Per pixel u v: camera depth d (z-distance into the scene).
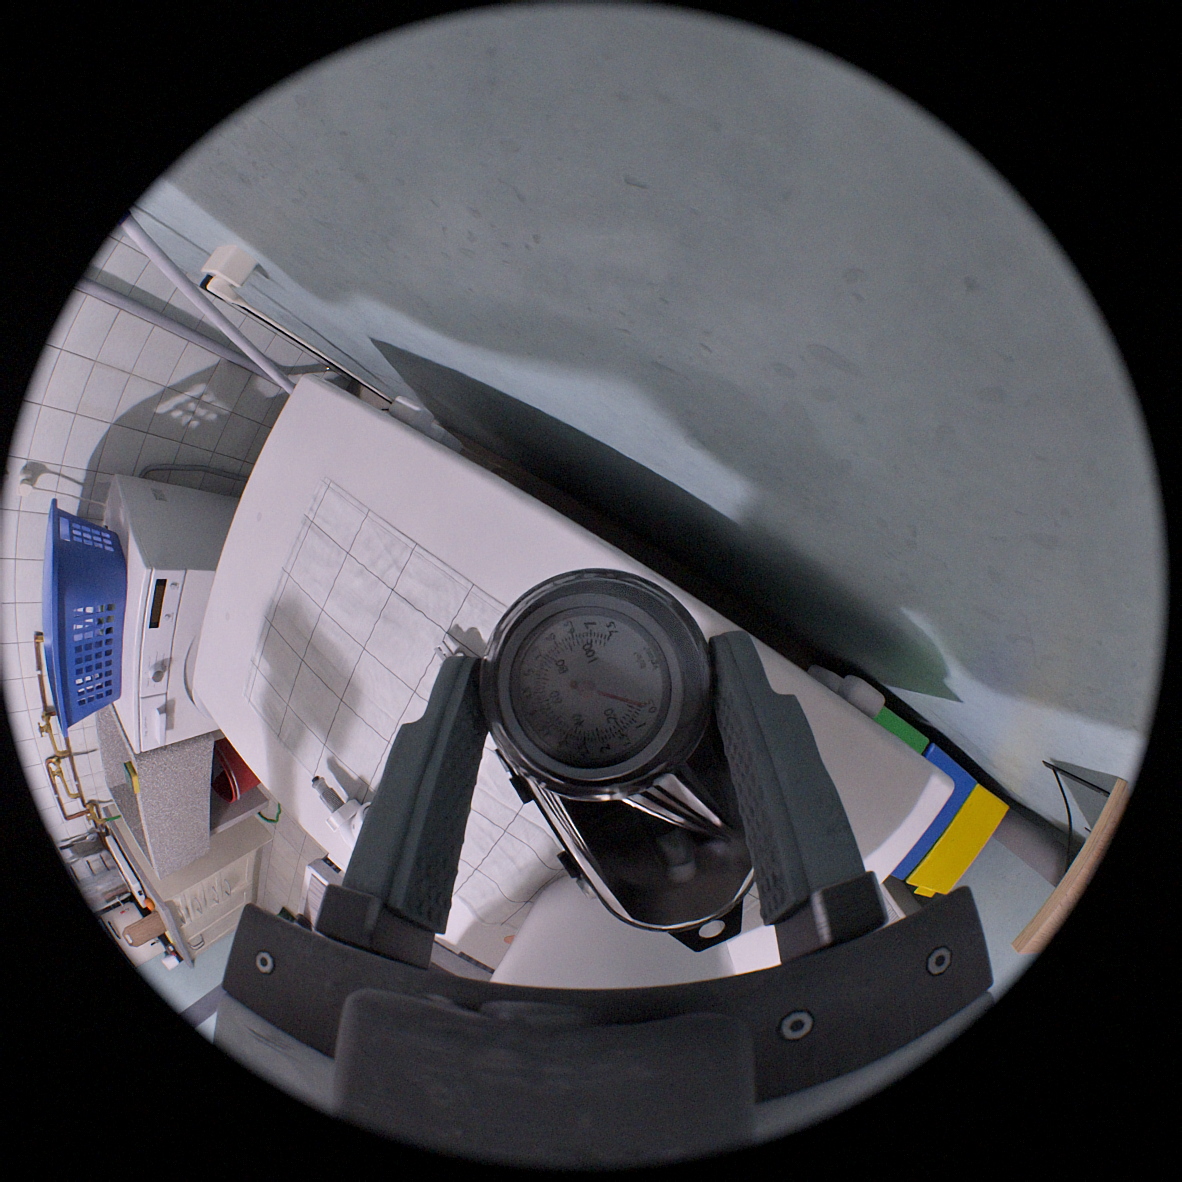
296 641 0.404
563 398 0.372
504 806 0.362
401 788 0.071
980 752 0.529
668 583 0.348
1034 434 0.064
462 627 0.369
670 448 0.339
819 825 0.053
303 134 0.068
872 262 0.067
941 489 0.134
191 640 0.693
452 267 0.203
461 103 0.061
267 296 0.484
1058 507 0.072
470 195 0.122
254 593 0.418
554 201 0.112
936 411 0.100
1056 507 0.073
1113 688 0.071
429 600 0.374
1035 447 0.067
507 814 0.362
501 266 0.182
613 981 0.181
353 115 0.062
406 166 0.104
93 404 0.389
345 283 0.300
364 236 0.188
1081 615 0.086
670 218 0.099
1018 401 0.062
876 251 0.063
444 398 0.742
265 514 0.416
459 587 0.370
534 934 0.258
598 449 0.490
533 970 0.204
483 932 0.370
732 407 0.209
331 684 0.395
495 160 0.094
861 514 0.216
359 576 0.388
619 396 0.293
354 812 0.362
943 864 0.620
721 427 0.242
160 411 0.653
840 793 0.313
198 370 0.711
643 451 0.393
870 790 0.308
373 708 0.385
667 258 0.121
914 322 0.075
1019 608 0.139
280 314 0.624
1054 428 0.054
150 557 0.525
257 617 0.417
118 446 0.550
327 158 0.094
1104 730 0.090
